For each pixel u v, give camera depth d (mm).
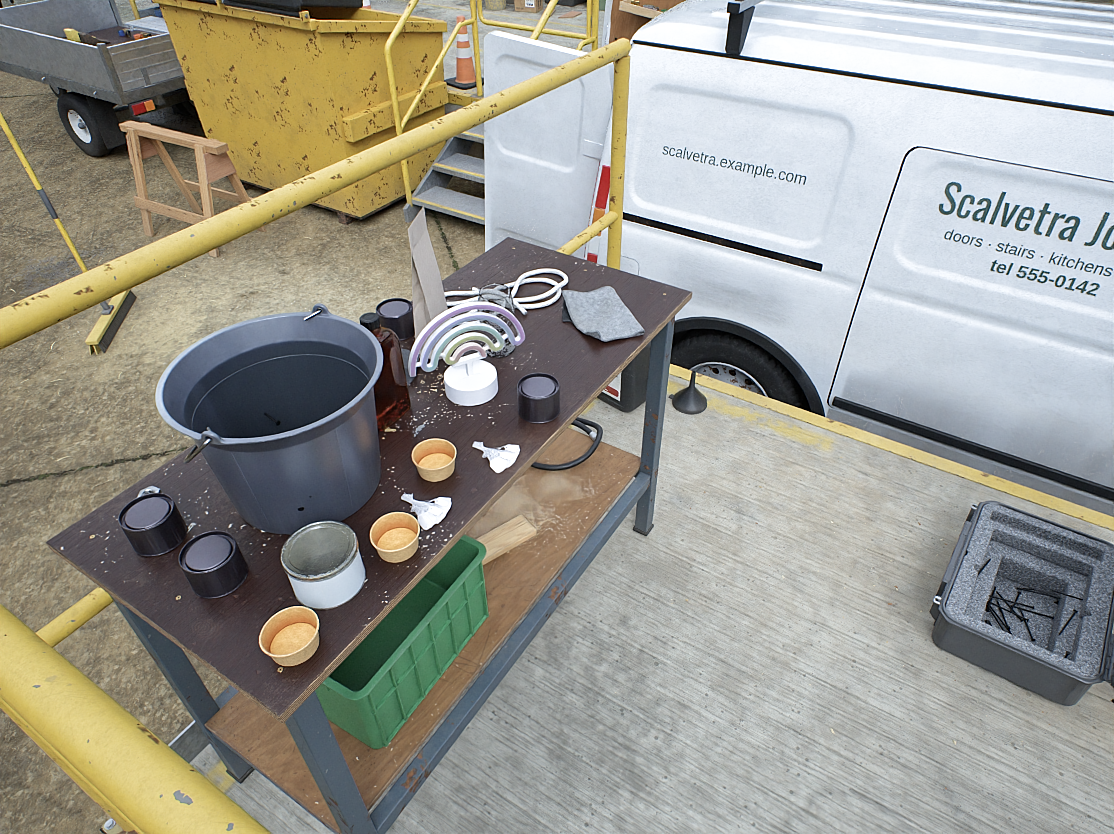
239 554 1033
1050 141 2048
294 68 4492
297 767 1379
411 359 1269
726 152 2521
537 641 1881
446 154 5246
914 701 1753
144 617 1005
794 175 2431
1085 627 1744
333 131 4636
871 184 2312
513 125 2991
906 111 2204
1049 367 2254
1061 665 1669
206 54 4865
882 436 2715
